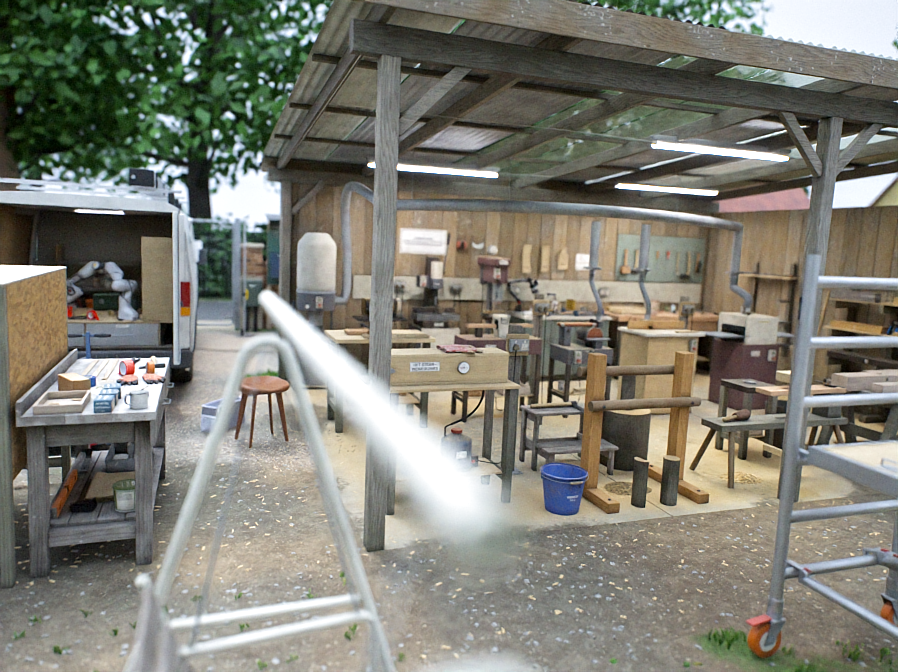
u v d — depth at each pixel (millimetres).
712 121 5429
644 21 3575
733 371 7468
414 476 487
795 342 4640
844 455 2672
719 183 8168
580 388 6990
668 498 4544
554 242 8962
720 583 3520
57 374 3862
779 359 8615
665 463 4539
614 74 3813
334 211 7919
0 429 3079
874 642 3058
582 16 3450
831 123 4385
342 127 6317
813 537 4158
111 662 2669
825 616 3254
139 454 3364
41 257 8466
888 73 4197
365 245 8099
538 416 5064
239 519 4030
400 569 537
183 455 5129
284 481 4678
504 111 5621
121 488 3482
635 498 4500
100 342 6521
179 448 5289
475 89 4807
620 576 3541
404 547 539
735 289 7721
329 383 809
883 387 5329
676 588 3444
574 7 3429
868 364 7082
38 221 8403
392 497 4173
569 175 8704
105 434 3312
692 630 3072
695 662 2829
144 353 6525
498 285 8160
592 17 3470
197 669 2645
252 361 9002
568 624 3069
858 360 7187
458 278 8543
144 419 3275
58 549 3572
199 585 3265
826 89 4449
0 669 2607
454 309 8288
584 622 3092
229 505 4229
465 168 7368
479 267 8642
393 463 540
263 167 7869
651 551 3852
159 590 1813
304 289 7429
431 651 2821
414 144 6202
